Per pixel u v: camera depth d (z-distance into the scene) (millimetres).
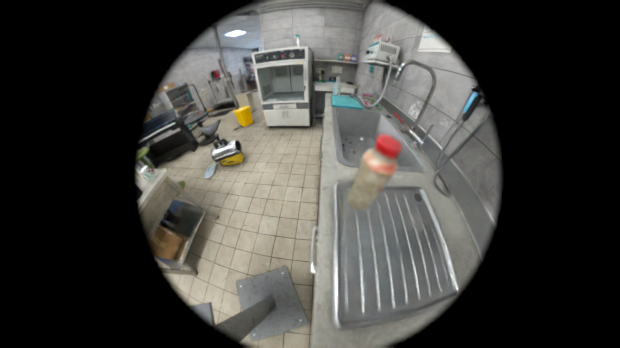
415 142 563
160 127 1378
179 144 1862
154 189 447
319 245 270
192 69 2298
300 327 573
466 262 195
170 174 1510
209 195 1305
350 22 1263
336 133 602
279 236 1070
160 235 531
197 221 849
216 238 975
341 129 1030
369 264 232
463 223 278
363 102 996
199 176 1511
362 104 1006
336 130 623
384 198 350
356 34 1415
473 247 217
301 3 1025
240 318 323
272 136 2216
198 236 949
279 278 815
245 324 310
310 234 1100
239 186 1430
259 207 1259
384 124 834
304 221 1185
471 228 254
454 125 356
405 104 704
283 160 1766
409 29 452
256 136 2231
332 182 397
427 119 520
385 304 170
